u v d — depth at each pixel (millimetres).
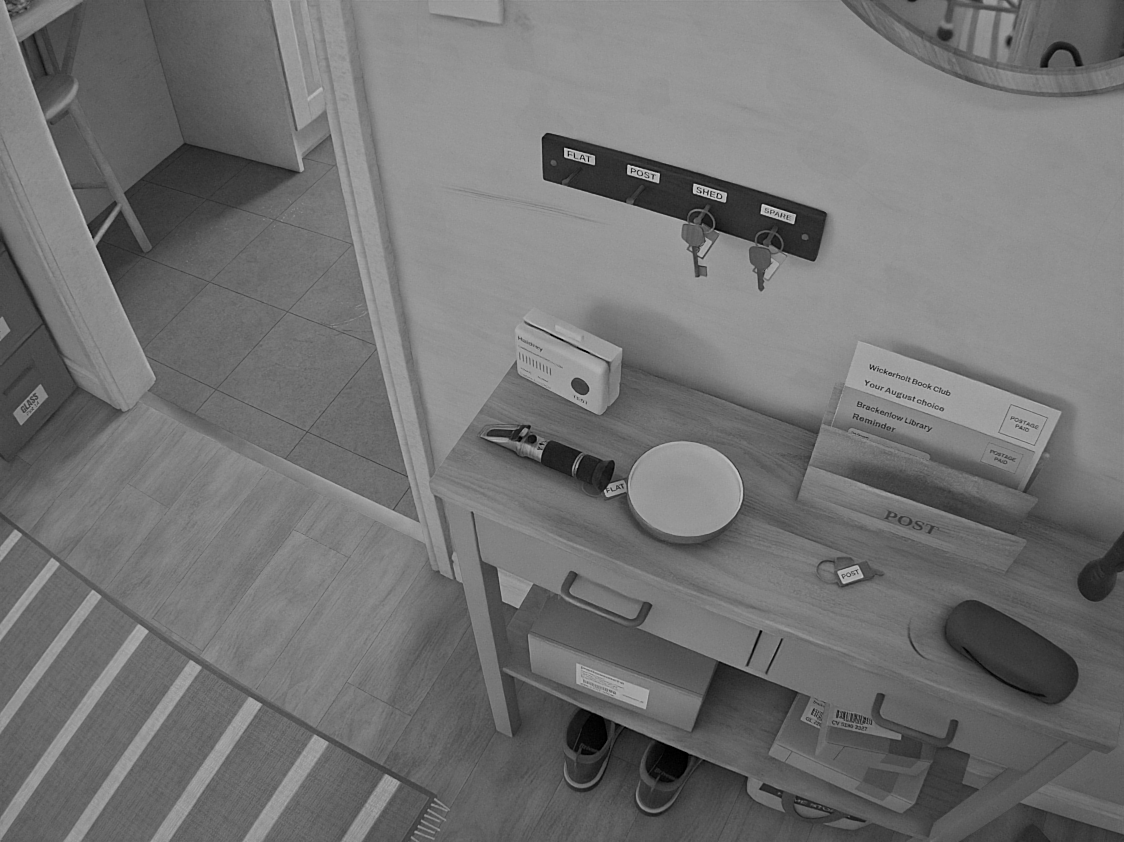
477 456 990
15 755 1489
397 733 1574
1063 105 613
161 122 2764
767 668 946
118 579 1779
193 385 2146
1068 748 782
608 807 1479
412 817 1465
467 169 990
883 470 904
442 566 1768
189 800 1464
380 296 1212
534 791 1501
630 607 976
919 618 845
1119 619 824
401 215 1098
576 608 1248
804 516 931
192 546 1838
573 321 1093
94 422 2071
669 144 842
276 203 2630
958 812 1041
